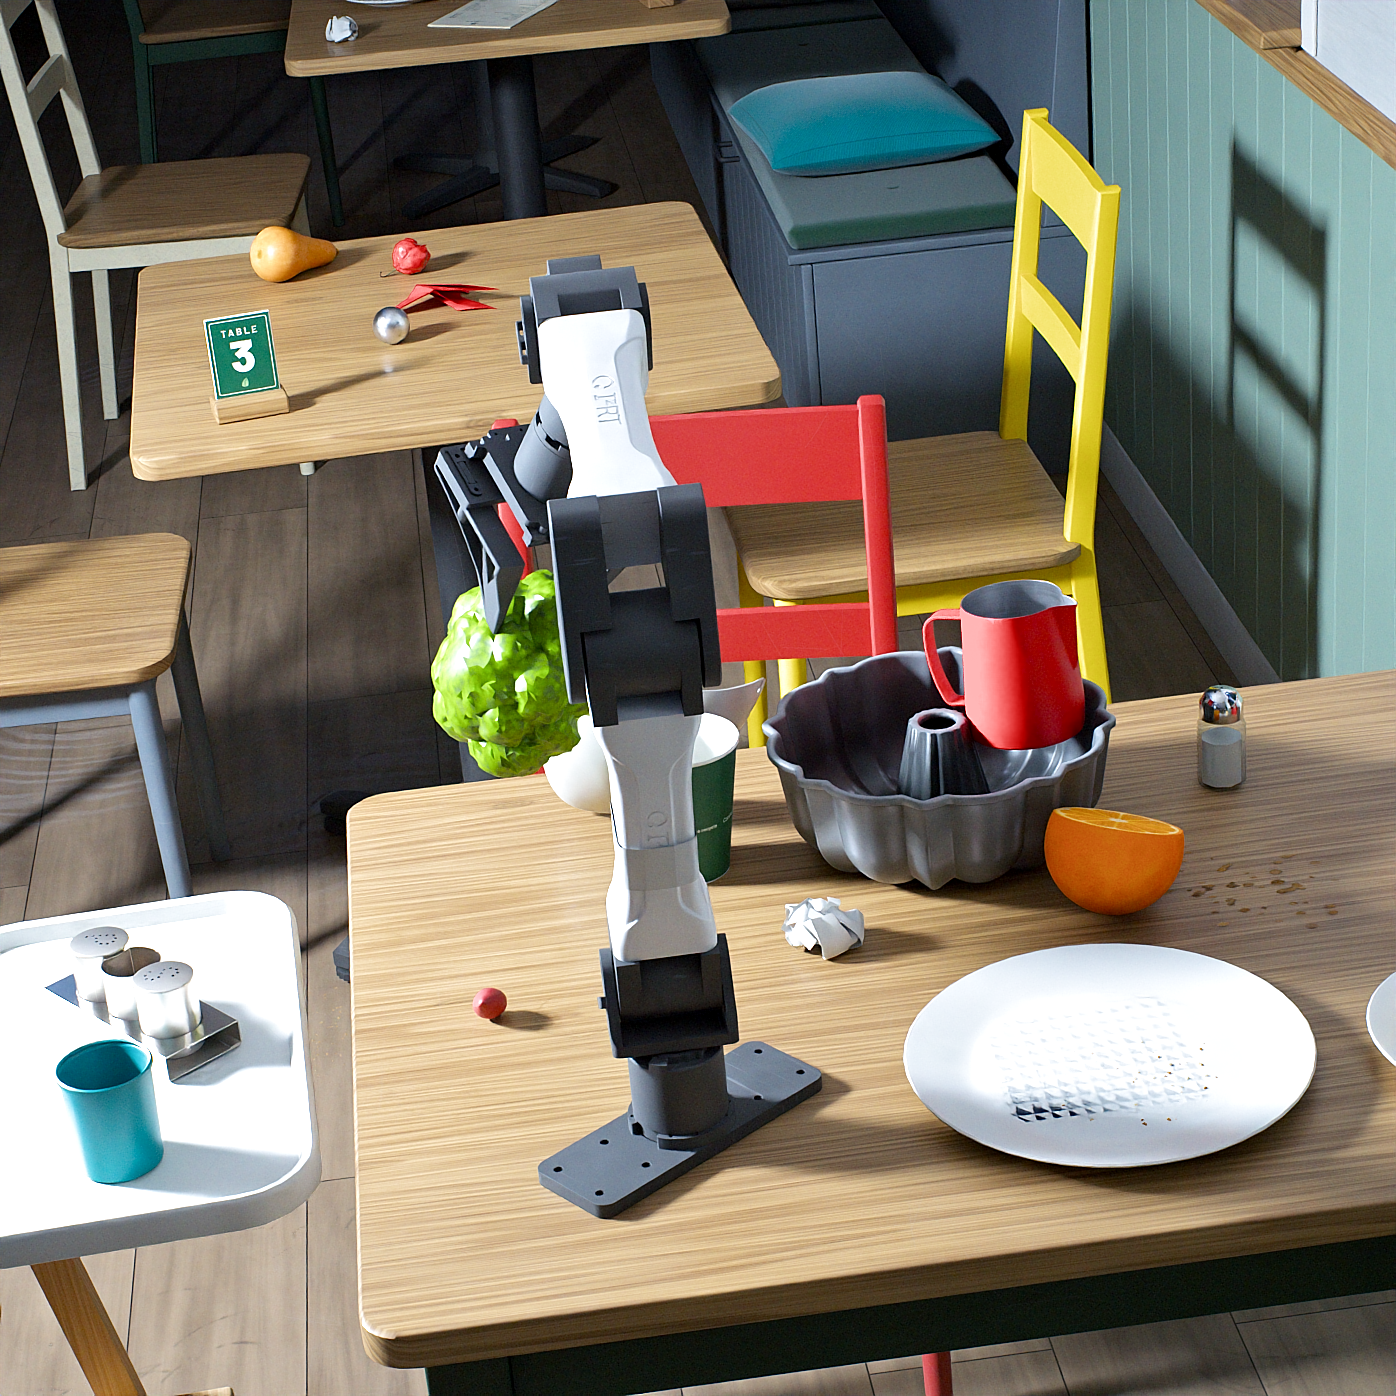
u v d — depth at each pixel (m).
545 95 7.387
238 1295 3.136
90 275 6.353
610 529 1.785
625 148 6.909
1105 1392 2.892
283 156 5.355
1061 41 4.654
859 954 2.189
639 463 1.787
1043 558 3.549
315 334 3.535
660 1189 1.947
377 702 4.385
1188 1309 1.956
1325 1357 2.914
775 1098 2.012
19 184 7.032
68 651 3.507
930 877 2.227
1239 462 4.087
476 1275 1.880
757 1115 1.995
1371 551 3.539
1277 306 3.809
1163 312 4.414
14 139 7.401
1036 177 3.713
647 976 1.938
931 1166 1.946
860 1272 1.854
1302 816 2.321
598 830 2.389
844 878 2.290
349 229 6.507
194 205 5.121
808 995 2.144
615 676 1.780
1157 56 4.264
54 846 4.062
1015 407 3.858
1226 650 4.280
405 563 4.838
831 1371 2.952
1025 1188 1.917
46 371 5.820
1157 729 2.470
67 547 3.793
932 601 3.580
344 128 7.255
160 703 4.439
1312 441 3.728
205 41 6.331
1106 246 3.417
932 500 3.713
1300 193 3.650
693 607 1.770
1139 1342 2.955
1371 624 3.575
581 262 2.014
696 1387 2.946
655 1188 1.944
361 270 3.741
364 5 5.045
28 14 8.639
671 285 3.594
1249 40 3.782
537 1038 2.121
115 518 5.109
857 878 2.288
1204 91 4.035
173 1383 3.014
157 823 3.560
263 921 2.307
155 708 3.502
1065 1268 1.869
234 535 5.000
